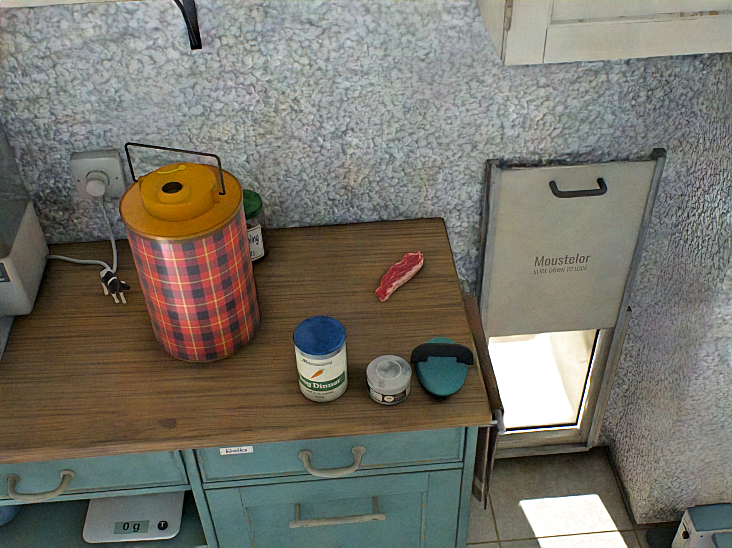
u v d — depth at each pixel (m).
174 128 1.481
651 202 1.638
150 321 1.452
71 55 1.374
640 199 1.638
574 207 1.638
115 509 1.543
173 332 1.339
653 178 1.600
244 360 1.380
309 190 1.594
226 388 1.337
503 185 1.588
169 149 1.206
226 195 1.271
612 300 1.819
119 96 1.431
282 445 1.328
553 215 1.647
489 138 1.550
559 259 1.725
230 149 1.520
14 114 1.438
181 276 1.250
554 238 1.687
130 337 1.425
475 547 2.015
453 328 1.423
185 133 1.489
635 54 1.216
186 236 1.199
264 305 1.475
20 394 1.337
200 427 1.281
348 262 1.555
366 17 1.374
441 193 1.624
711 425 1.807
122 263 1.567
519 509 2.089
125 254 1.586
